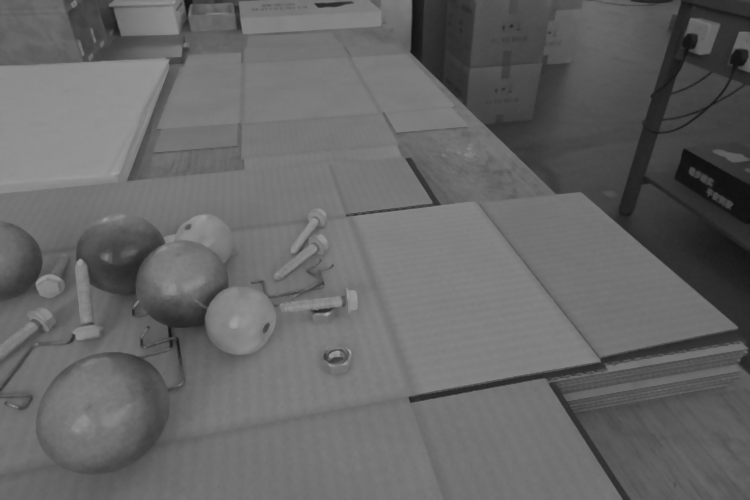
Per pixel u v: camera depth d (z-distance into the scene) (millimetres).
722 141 2656
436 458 270
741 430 332
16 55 971
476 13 2554
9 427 289
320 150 683
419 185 514
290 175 535
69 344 340
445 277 393
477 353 329
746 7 1446
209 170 641
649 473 308
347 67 993
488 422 287
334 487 257
